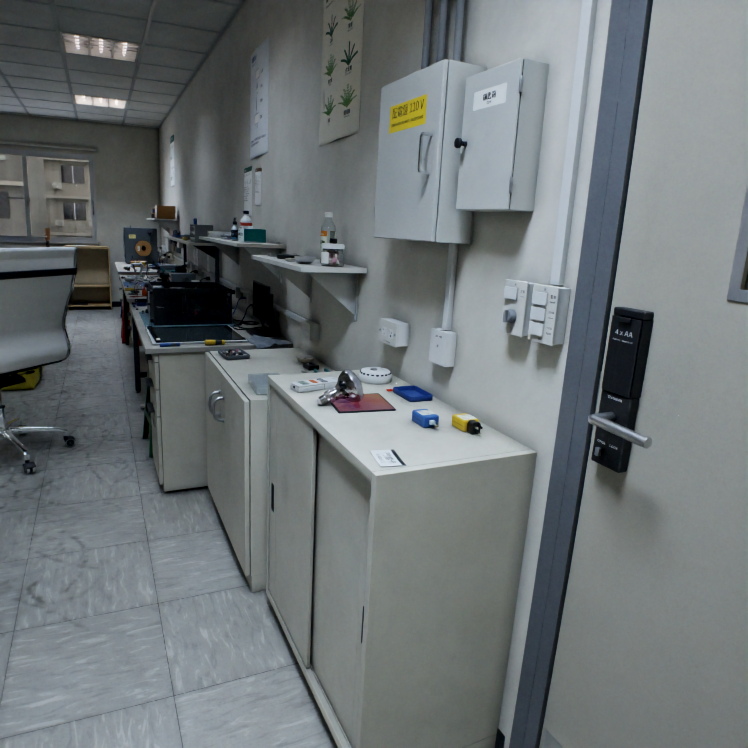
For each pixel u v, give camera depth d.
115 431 3.595
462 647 1.325
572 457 1.165
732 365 0.862
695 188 0.899
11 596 1.972
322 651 1.538
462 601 1.288
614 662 1.101
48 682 1.612
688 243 0.917
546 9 1.165
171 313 3.182
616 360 1.031
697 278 0.906
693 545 0.937
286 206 2.856
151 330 2.969
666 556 0.985
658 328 0.978
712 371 0.892
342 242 2.225
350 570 1.318
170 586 2.093
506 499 1.268
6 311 2.752
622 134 1.007
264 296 2.945
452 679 1.338
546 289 1.168
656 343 0.983
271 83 2.988
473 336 1.471
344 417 1.439
